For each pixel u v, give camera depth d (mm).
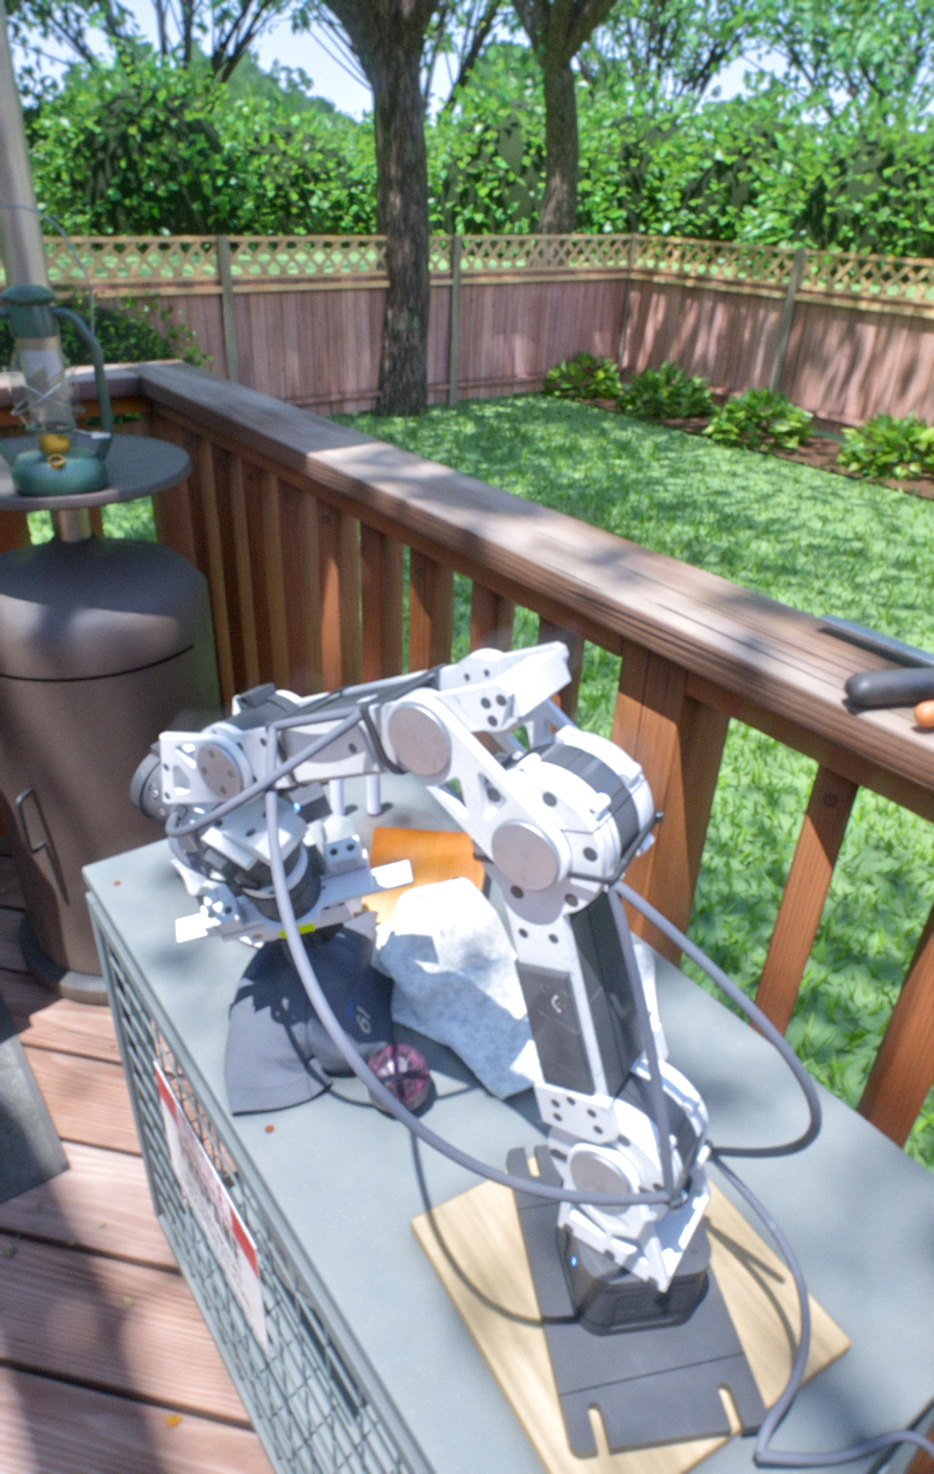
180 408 1743
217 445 1748
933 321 7695
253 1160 763
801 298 8532
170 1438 1180
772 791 3600
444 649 1383
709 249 9212
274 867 499
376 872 811
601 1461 577
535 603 1084
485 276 9088
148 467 1498
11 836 1693
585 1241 615
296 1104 809
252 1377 1082
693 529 6287
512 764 522
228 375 8054
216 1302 1153
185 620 1548
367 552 1392
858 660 830
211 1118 833
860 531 6347
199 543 1960
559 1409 601
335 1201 733
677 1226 618
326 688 1635
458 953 897
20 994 1803
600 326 10157
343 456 1378
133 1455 1163
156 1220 1424
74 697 1476
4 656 1450
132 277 7299
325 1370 769
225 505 1803
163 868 1076
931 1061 835
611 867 495
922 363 7858
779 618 906
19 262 1325
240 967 946
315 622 1722
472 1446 594
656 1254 580
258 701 653
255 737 609
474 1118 802
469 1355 640
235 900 768
